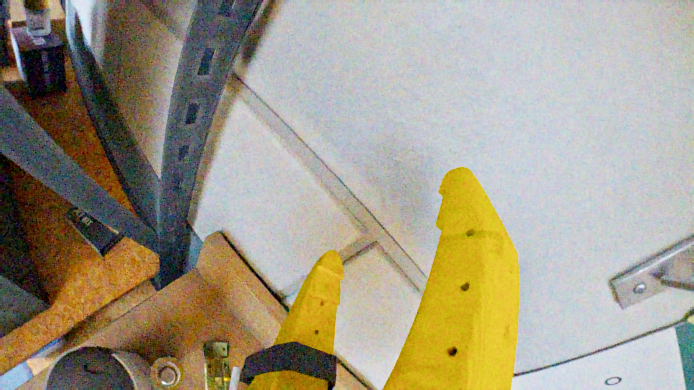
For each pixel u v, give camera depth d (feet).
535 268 0.307
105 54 0.989
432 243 0.413
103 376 0.252
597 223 0.218
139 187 1.285
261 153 0.561
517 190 0.291
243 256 0.815
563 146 0.225
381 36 0.314
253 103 0.528
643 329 0.178
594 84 0.165
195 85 0.385
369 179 0.436
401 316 0.523
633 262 0.184
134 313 0.677
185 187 0.649
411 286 0.478
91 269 0.827
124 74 0.880
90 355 0.257
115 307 1.548
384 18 0.297
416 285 0.480
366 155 0.420
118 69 0.928
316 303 0.248
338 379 0.667
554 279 0.288
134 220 0.569
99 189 0.384
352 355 0.710
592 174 0.207
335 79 0.389
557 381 0.311
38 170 0.232
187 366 0.677
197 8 0.255
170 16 0.564
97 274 0.835
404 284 0.483
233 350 0.804
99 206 0.415
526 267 0.317
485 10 0.214
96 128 1.200
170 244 0.872
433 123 0.331
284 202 0.585
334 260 0.284
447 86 0.296
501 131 0.276
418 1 0.258
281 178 0.558
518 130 0.260
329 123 0.433
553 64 0.192
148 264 1.019
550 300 0.301
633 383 0.187
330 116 0.426
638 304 0.183
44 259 0.692
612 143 0.173
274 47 0.422
